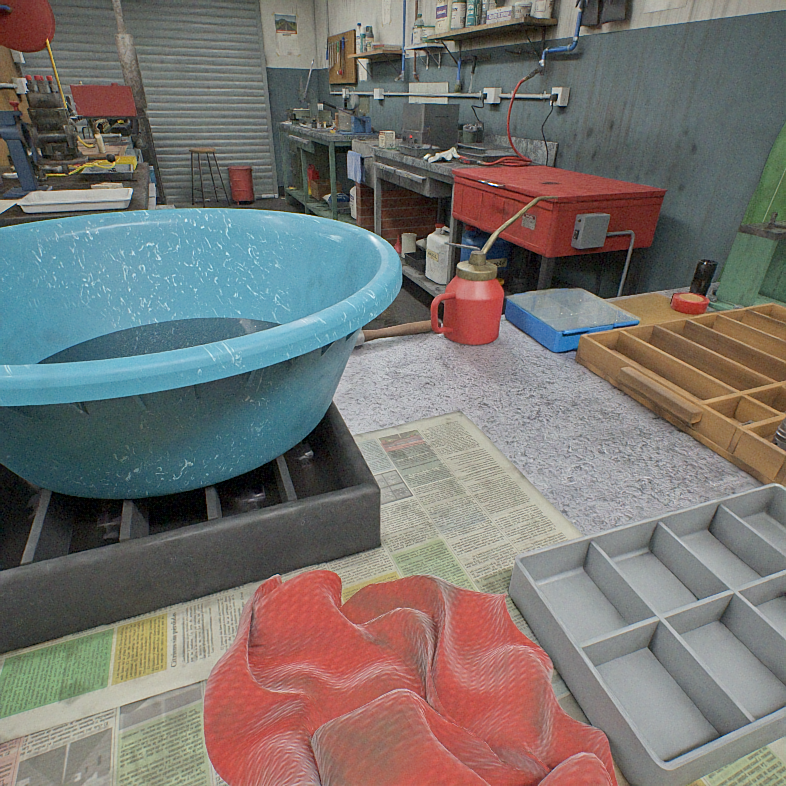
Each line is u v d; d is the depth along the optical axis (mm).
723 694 260
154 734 266
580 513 415
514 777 245
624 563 364
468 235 2864
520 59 2819
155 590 321
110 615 317
